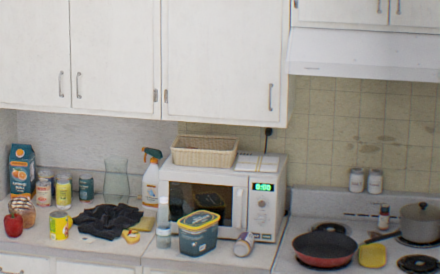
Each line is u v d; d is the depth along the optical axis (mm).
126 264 3916
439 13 3619
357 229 4053
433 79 3562
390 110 4076
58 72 4161
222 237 4006
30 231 4163
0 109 4440
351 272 3667
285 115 3913
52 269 4066
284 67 3871
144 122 4441
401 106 4057
